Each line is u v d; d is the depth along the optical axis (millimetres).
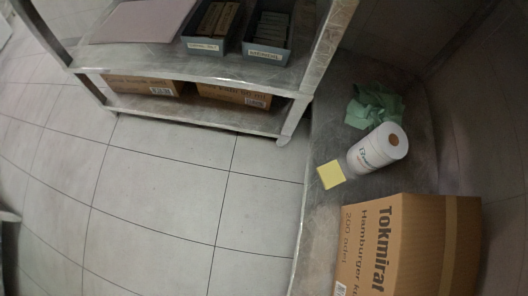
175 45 535
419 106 812
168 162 834
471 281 287
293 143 910
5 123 774
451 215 345
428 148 742
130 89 750
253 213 800
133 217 743
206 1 546
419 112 800
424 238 325
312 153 687
